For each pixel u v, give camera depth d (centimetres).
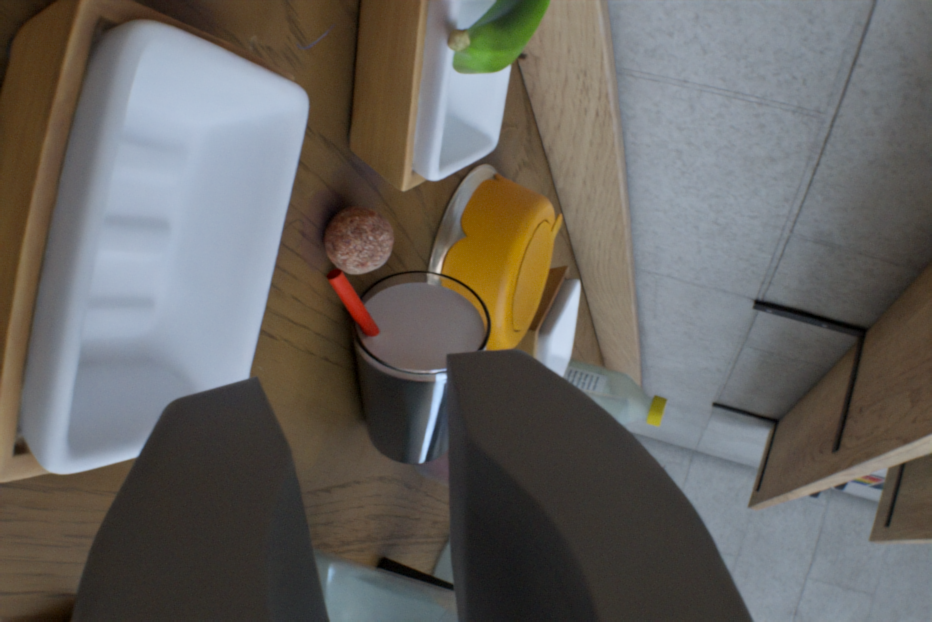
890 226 64.5
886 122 50.7
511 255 52.2
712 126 60.6
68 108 17.4
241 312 25.1
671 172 70.9
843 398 93.2
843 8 41.9
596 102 60.0
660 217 81.5
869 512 226.6
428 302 44.3
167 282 24.7
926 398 57.0
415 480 62.4
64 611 26.7
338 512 49.4
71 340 17.7
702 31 49.5
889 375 71.9
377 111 36.3
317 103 34.7
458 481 13.1
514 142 63.0
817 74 49.0
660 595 8.5
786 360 115.1
